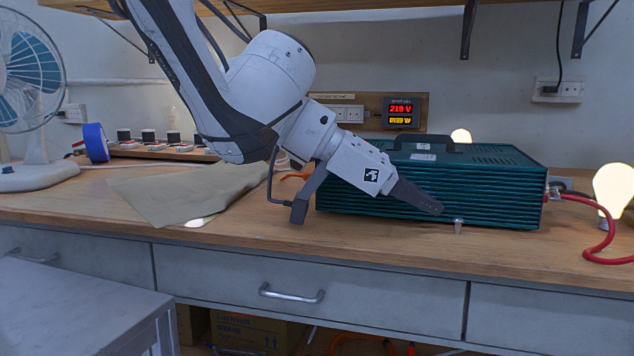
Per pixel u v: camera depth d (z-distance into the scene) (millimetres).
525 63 1056
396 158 673
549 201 774
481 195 611
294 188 865
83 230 728
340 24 1155
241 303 677
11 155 1620
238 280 666
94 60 1405
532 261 511
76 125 1496
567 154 1083
